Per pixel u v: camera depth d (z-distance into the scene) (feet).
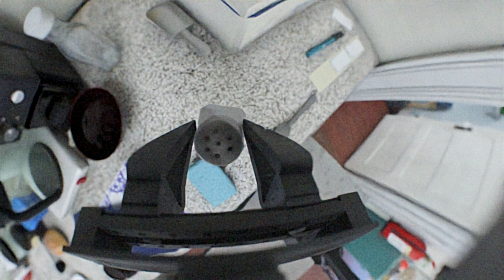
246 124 0.428
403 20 0.611
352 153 4.979
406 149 3.395
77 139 0.618
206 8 0.523
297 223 0.228
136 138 0.859
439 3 0.317
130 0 0.569
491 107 1.655
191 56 0.806
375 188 3.598
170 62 0.786
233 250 1.666
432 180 2.327
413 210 2.422
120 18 0.596
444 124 2.661
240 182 1.093
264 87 0.955
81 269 0.970
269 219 0.216
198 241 0.251
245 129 0.444
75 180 0.695
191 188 1.028
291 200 0.239
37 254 0.762
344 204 0.246
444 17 0.352
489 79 0.295
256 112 0.989
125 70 0.723
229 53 0.850
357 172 4.390
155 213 0.193
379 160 3.983
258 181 0.381
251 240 0.267
